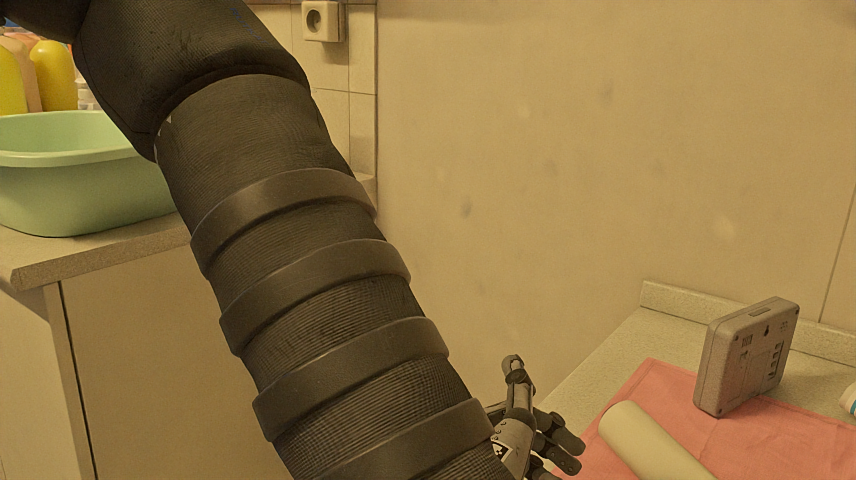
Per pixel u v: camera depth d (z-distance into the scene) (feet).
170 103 0.810
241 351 0.730
